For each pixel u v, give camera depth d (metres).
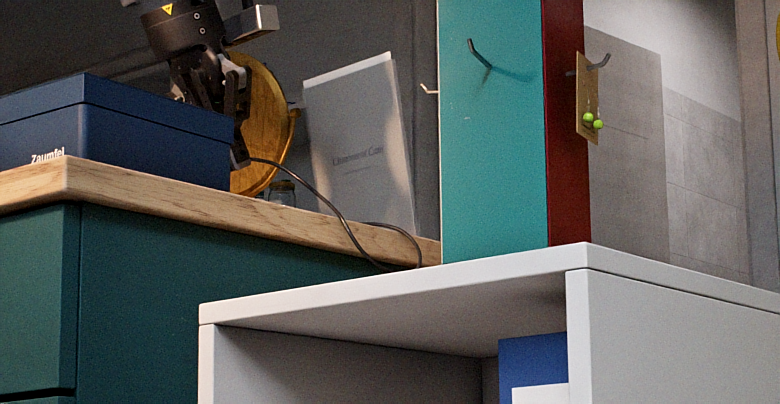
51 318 1.136
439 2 1.209
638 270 0.985
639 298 0.981
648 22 4.933
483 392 1.420
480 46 1.187
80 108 1.201
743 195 5.385
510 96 1.168
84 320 1.147
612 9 4.734
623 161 4.261
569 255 0.938
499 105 1.171
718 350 1.070
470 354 1.394
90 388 1.144
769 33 3.074
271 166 1.646
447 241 1.173
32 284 1.157
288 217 1.334
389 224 1.472
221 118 1.336
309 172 3.863
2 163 1.252
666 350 1.004
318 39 3.904
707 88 5.253
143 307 1.198
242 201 1.287
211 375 1.131
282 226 1.326
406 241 1.475
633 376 0.962
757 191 3.031
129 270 1.190
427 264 1.500
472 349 1.354
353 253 1.415
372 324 1.167
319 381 1.230
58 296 1.134
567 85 1.206
